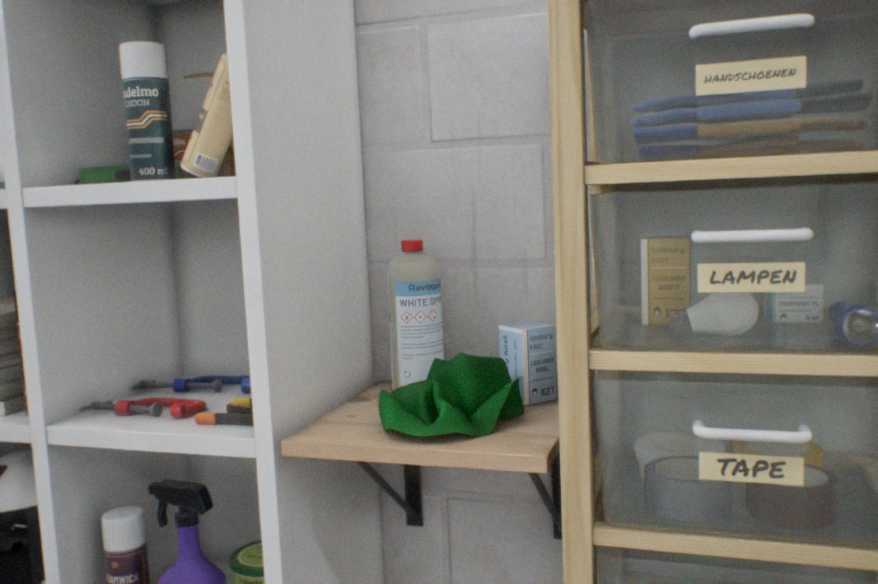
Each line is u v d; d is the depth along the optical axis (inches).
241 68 42.38
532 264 53.45
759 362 36.48
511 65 52.26
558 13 37.12
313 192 49.13
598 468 47.10
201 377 58.66
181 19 58.66
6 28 46.83
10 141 47.54
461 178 54.17
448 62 53.49
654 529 39.26
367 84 55.43
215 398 54.49
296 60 47.23
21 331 48.98
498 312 54.49
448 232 54.89
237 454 45.39
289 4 46.49
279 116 45.36
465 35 52.94
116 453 55.20
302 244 47.80
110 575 51.64
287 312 46.09
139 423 49.09
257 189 43.16
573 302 38.50
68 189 46.77
